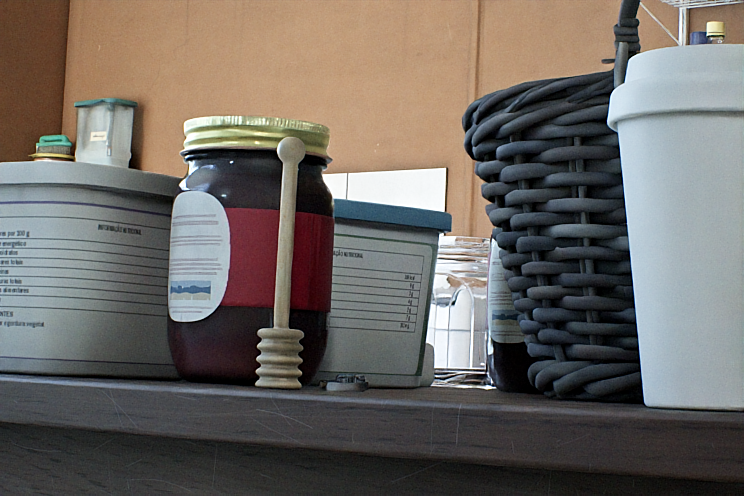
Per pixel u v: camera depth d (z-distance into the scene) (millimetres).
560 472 651
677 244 609
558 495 650
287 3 4797
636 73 628
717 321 603
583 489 643
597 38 4135
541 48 4237
